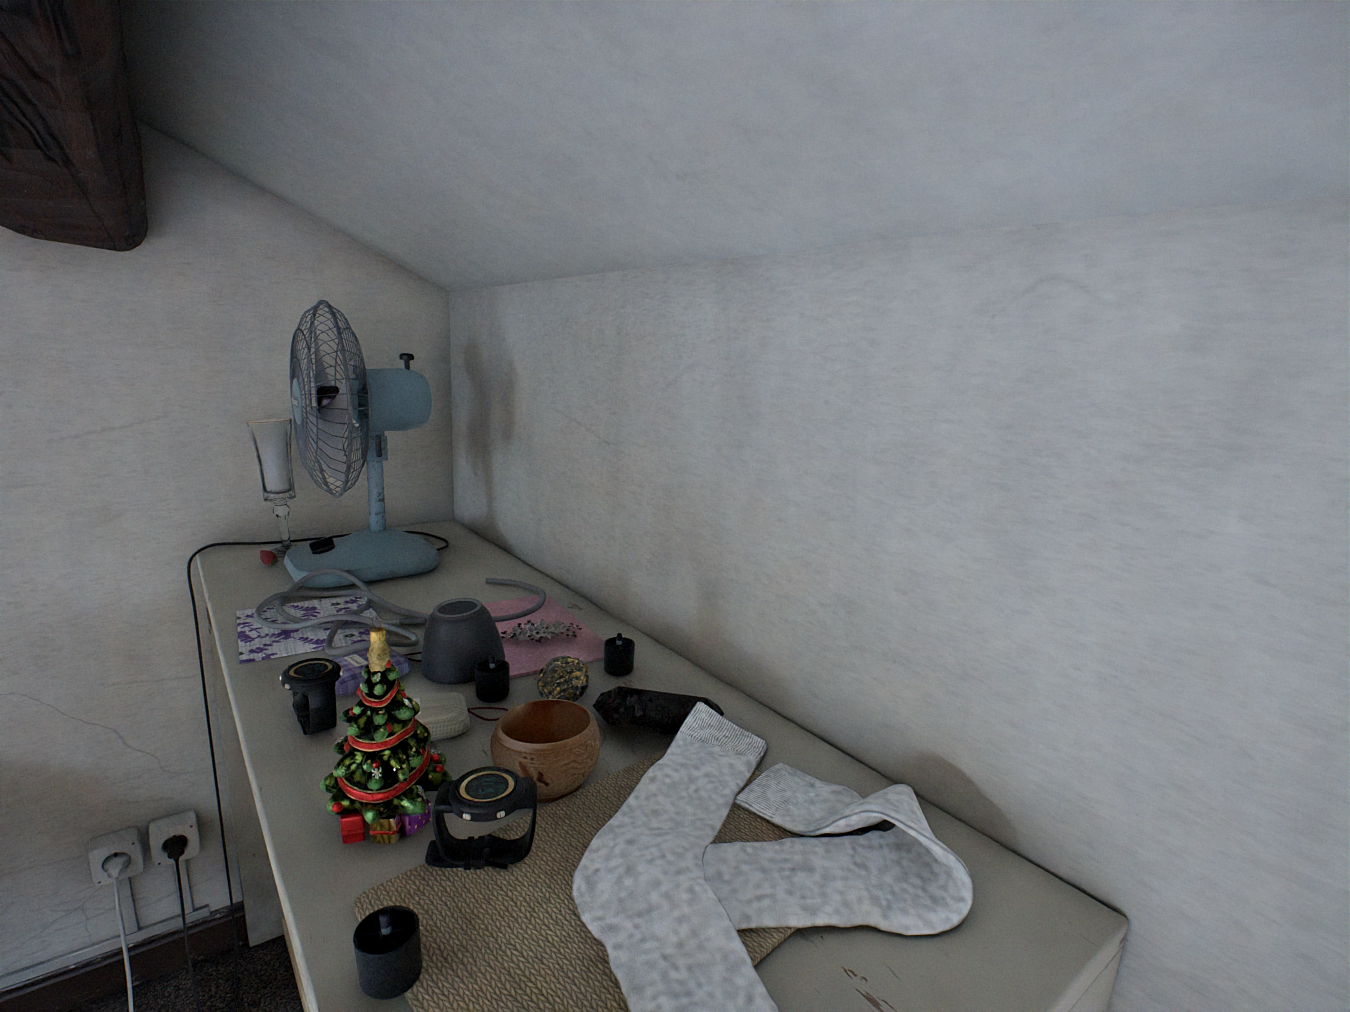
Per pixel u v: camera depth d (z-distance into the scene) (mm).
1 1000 1078
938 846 457
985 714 520
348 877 455
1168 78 314
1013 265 471
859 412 587
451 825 511
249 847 1262
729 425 720
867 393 579
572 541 1018
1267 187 350
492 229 882
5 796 1046
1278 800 379
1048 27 314
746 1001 369
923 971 401
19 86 369
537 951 400
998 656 508
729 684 760
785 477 664
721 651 766
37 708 1052
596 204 693
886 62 373
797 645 672
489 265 1044
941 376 523
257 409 1163
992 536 503
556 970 388
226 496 1160
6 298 944
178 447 1105
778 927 425
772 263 650
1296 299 353
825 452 621
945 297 514
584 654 800
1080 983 400
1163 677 421
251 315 1131
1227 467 385
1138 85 324
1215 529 393
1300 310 352
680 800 534
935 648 550
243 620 855
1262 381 369
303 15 549
